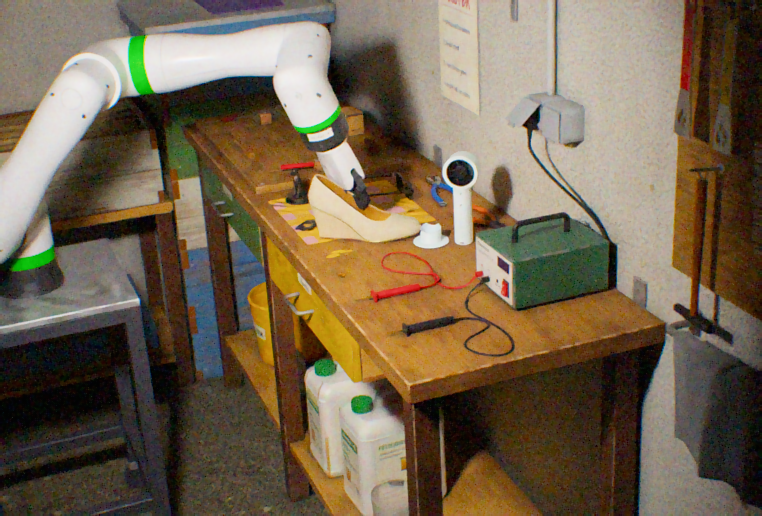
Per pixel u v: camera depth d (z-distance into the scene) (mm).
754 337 1862
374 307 2211
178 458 3349
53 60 3678
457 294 2245
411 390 1941
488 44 2560
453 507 2752
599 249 2177
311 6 3445
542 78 2358
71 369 3595
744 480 1820
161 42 2432
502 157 2602
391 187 2817
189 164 3494
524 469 2817
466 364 1987
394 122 3198
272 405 3231
